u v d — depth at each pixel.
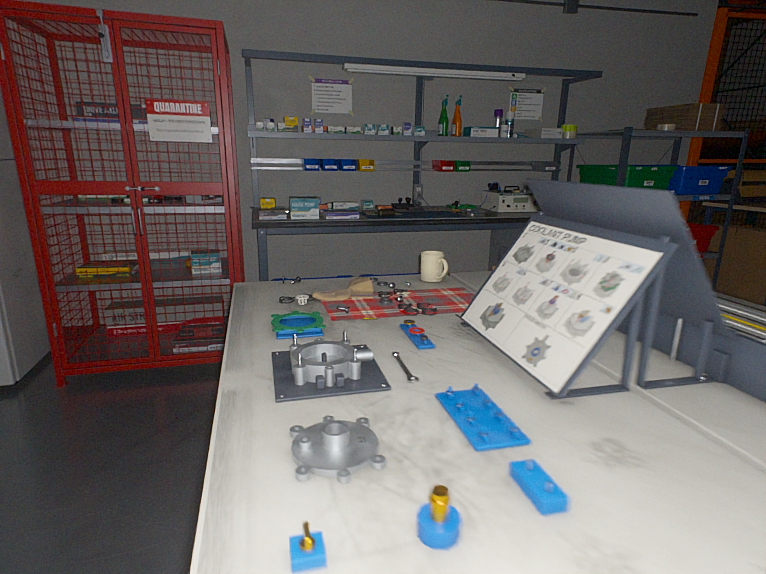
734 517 0.610
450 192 3.821
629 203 0.918
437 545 0.546
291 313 1.274
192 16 3.099
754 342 0.903
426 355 1.067
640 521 0.597
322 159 3.275
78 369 2.756
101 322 3.440
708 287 0.880
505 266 1.230
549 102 3.828
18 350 2.751
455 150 3.742
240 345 1.107
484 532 0.573
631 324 0.898
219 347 3.005
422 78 3.478
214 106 3.257
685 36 3.966
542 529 0.580
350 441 0.728
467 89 3.643
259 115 3.338
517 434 0.745
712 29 4.008
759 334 1.234
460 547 0.551
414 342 1.123
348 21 3.324
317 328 1.180
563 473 0.681
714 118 3.614
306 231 2.900
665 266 0.950
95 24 2.374
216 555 0.536
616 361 1.055
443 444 0.742
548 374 0.916
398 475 0.669
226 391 0.895
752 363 0.909
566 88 3.764
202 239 3.457
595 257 0.981
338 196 3.613
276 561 0.529
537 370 0.944
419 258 3.903
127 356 2.888
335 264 3.744
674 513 0.613
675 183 3.656
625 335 1.209
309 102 3.395
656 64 3.968
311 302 1.431
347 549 0.545
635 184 3.514
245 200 3.459
